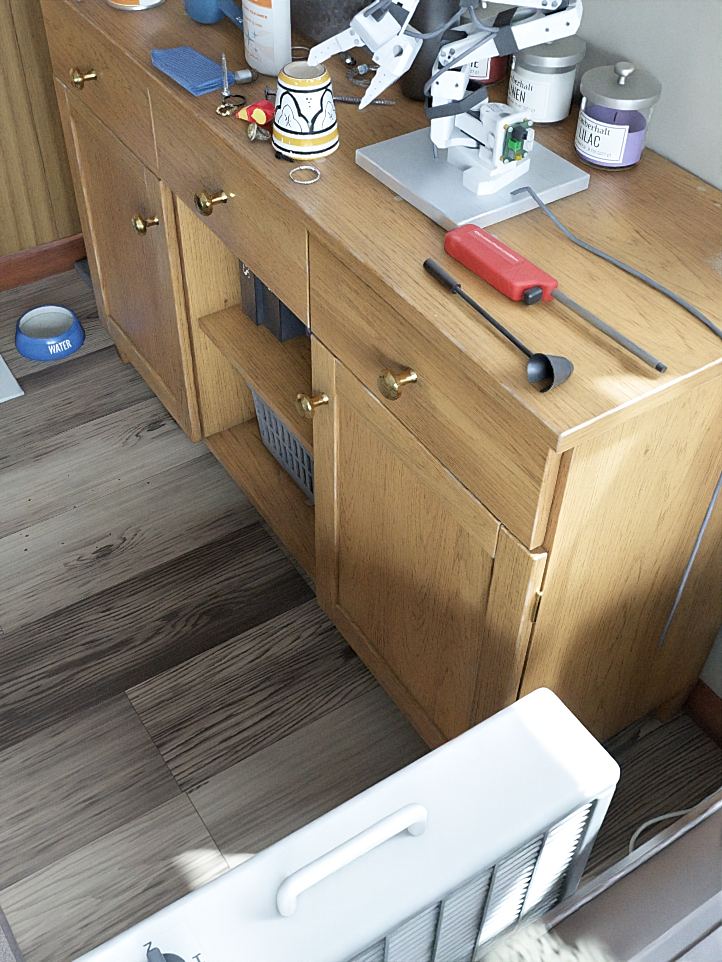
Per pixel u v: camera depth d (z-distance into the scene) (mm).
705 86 1153
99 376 2170
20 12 2032
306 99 1164
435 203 1112
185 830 1476
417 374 1089
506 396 934
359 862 894
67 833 1470
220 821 1487
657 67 1200
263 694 1637
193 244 1616
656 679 1449
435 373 1057
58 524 1879
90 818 1486
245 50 1378
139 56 1399
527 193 1130
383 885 880
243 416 1909
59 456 2002
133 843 1461
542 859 1007
